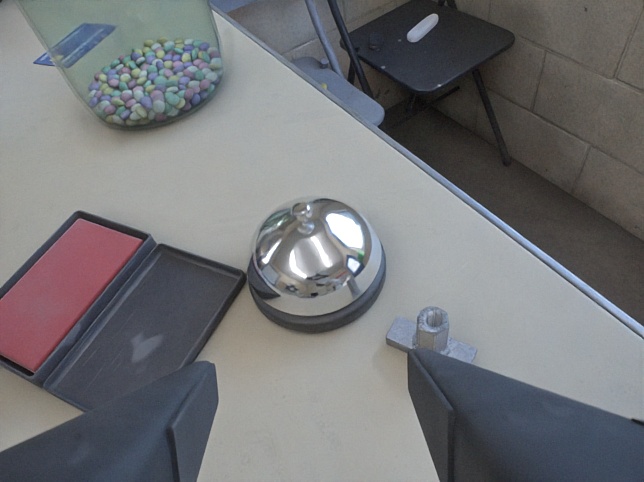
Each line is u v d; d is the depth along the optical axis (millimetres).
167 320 289
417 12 1391
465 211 312
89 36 546
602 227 1385
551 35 1236
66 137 430
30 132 443
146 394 93
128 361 275
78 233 331
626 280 1272
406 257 297
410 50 1274
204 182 366
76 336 282
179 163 385
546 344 250
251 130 398
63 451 71
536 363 245
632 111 1159
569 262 1330
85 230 332
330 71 1266
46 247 328
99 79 448
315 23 1230
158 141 407
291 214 251
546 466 60
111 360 278
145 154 398
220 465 236
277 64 455
